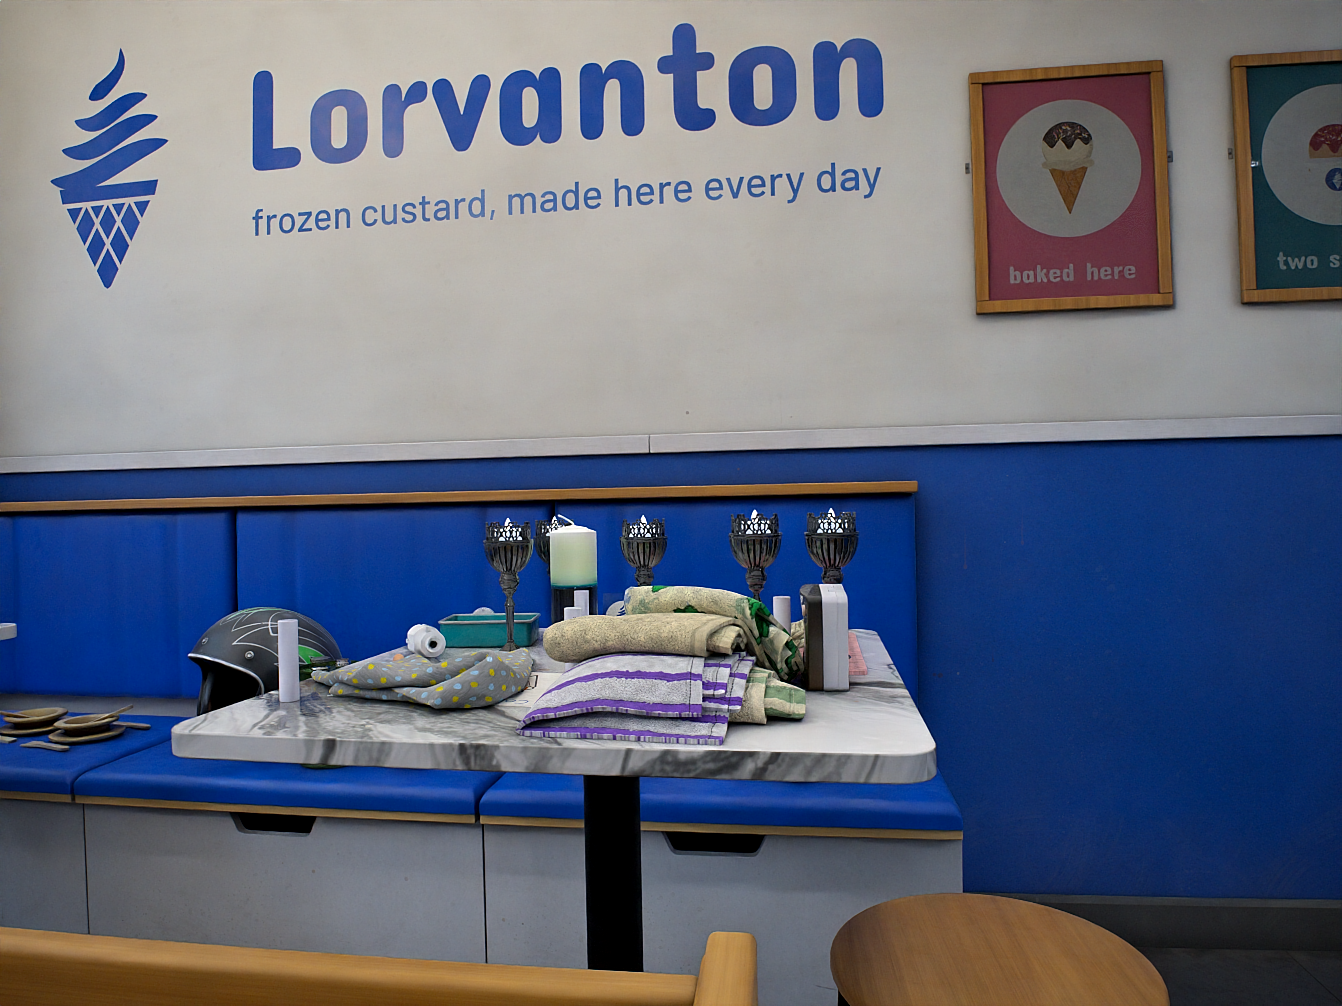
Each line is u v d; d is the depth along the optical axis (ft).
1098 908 5.619
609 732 2.058
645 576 3.392
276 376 6.538
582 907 4.446
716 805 4.273
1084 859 5.671
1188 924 5.534
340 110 6.470
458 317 6.324
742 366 6.017
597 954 2.915
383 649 6.101
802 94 5.960
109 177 6.763
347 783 4.602
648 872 4.395
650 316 6.113
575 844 4.452
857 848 4.242
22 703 6.766
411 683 2.466
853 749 1.924
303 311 6.507
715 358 6.045
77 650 6.472
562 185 6.211
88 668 6.460
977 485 5.782
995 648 5.762
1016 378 5.747
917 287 5.843
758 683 2.214
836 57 5.924
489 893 4.520
